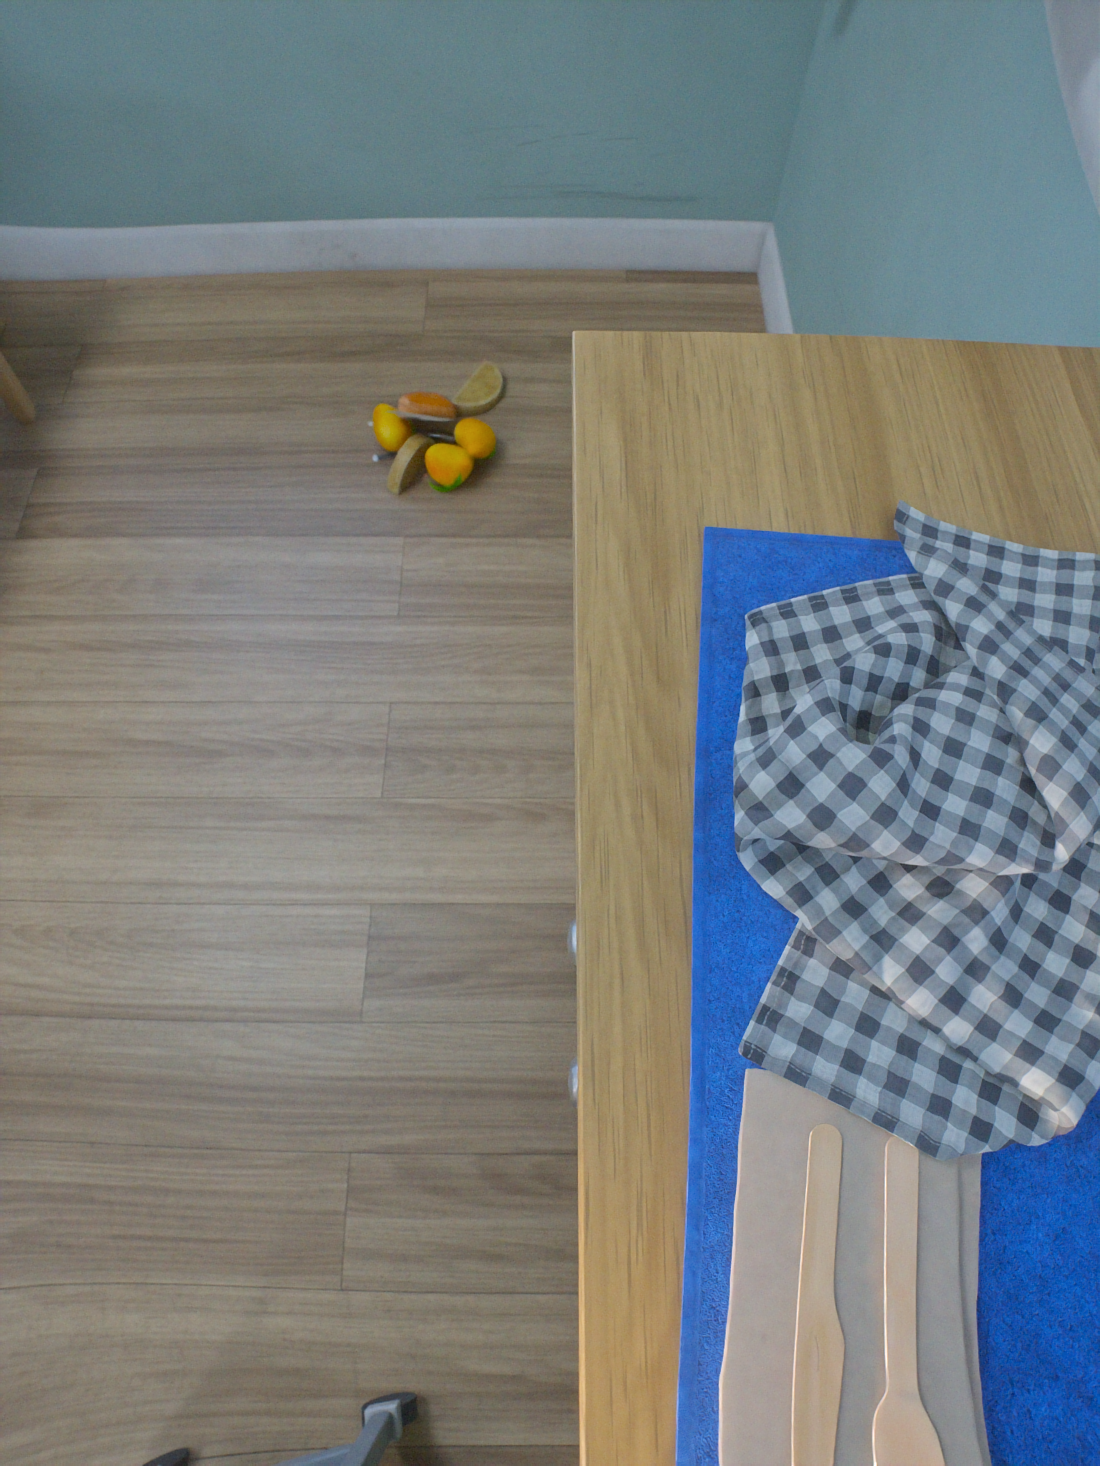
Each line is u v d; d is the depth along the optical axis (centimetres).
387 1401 108.4
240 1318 115.3
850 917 45.3
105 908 139.0
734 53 159.9
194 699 154.7
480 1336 114.9
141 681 156.1
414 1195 122.3
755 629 52.2
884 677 49.8
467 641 160.0
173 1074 128.6
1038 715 47.0
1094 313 76.0
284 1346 114.0
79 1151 123.8
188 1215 120.6
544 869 142.1
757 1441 34.8
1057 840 44.7
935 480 58.9
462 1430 110.3
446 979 134.8
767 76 163.5
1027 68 88.5
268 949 136.5
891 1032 43.4
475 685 156.2
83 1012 132.1
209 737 151.6
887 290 125.8
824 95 152.4
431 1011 132.8
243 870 141.8
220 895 140.0
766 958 45.2
